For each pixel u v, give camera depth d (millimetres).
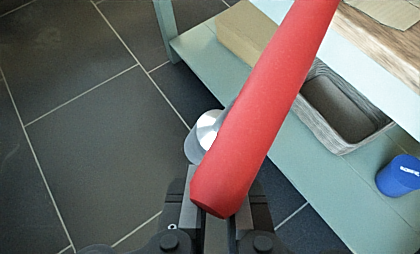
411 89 370
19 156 1207
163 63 1417
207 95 1309
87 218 1067
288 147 990
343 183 920
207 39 1260
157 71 1394
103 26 1566
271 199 1066
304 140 1000
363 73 462
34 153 1212
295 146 991
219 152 85
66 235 1041
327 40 489
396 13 396
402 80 375
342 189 911
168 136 1216
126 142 1213
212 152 87
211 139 175
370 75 452
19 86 1394
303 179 933
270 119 91
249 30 1109
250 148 86
